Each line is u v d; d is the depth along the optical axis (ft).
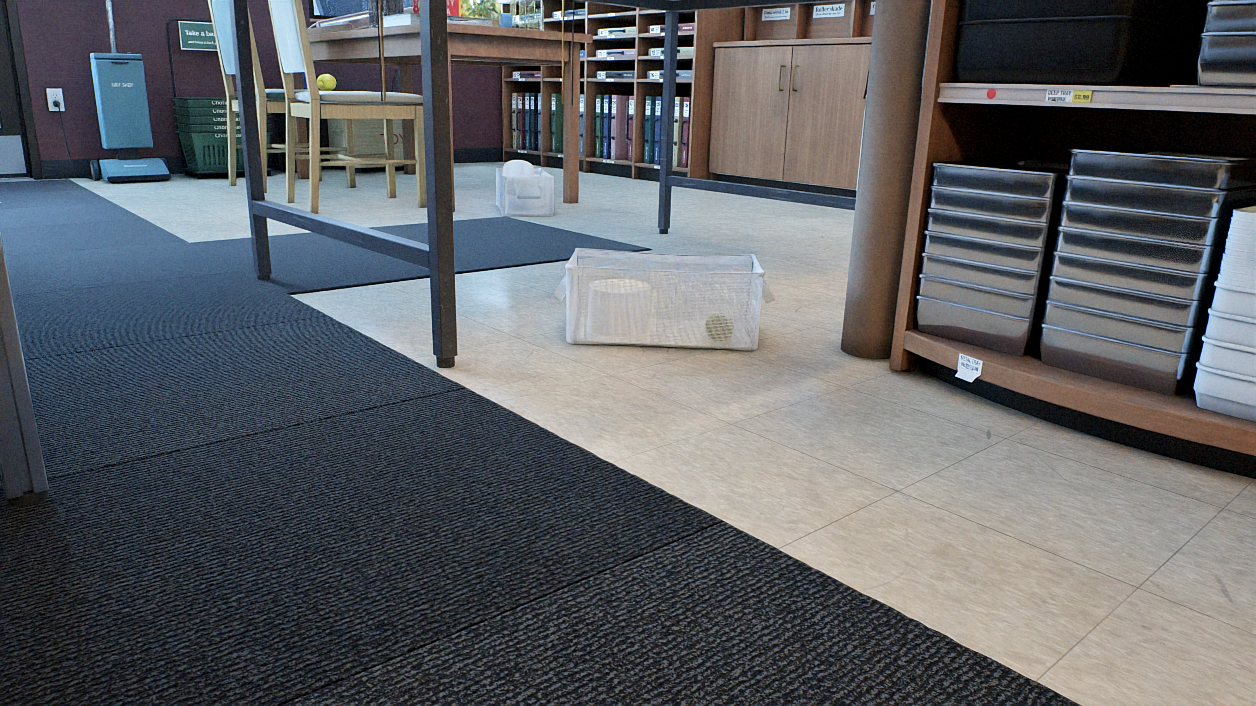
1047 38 4.319
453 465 3.822
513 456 3.936
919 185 4.993
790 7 15.330
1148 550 3.277
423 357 5.420
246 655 2.495
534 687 2.403
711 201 14.054
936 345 4.984
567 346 5.745
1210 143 4.981
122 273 7.495
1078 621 2.809
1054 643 2.690
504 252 8.943
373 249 5.599
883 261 5.464
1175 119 5.099
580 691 2.393
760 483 3.777
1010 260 4.655
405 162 12.032
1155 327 4.121
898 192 5.331
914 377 5.302
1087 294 4.344
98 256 8.213
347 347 5.516
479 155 20.533
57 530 3.151
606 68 18.232
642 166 17.128
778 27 15.610
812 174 14.389
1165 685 2.496
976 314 4.863
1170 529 3.447
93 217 10.624
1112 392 4.193
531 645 2.588
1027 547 3.281
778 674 2.487
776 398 4.859
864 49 13.215
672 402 4.749
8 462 3.246
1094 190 4.226
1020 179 4.534
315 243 9.179
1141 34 4.135
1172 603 2.921
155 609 2.697
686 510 3.468
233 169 14.414
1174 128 5.112
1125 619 2.824
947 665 2.543
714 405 4.721
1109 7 4.071
